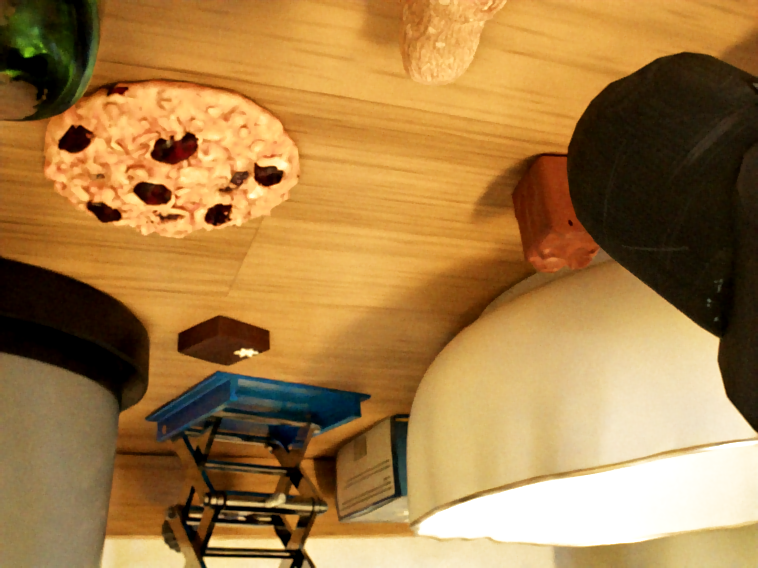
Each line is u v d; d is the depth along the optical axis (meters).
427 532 0.389
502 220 0.295
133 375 0.367
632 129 0.081
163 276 0.320
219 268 0.317
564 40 0.207
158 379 0.435
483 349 0.308
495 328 0.309
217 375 0.427
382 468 0.528
